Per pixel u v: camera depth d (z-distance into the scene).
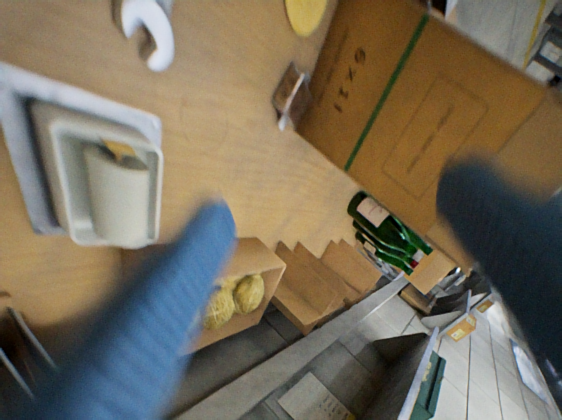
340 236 0.971
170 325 0.057
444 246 0.379
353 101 0.372
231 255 0.487
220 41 0.280
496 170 0.067
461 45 0.293
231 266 0.465
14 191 0.249
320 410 0.697
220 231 0.085
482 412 1.199
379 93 0.352
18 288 0.312
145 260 0.062
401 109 0.345
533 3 2.310
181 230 0.071
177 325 0.060
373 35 0.332
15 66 0.199
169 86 0.276
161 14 0.225
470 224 0.066
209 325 0.544
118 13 0.212
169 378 0.056
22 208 0.262
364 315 1.113
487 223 0.059
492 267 0.059
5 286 0.301
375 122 0.367
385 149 0.373
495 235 0.057
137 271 0.059
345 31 0.346
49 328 0.380
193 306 0.067
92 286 0.381
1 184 0.239
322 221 0.771
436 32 0.300
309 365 0.797
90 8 0.204
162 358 0.054
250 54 0.310
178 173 0.351
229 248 0.090
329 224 0.823
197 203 0.084
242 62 0.310
